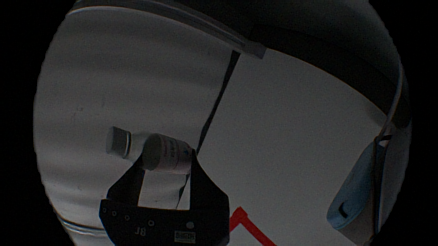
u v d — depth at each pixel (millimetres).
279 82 332
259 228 335
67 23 81
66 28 89
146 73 309
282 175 314
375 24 206
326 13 560
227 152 436
